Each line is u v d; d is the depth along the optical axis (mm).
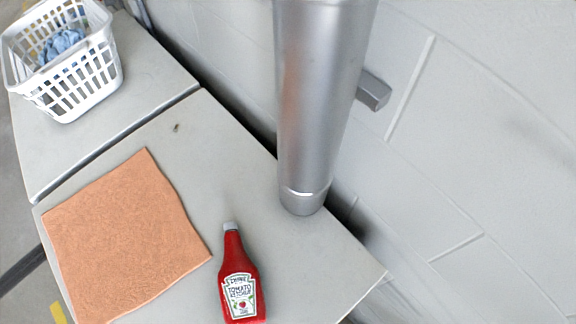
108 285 547
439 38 269
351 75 296
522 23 189
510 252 343
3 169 2063
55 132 758
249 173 685
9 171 2052
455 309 554
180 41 941
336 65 273
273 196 656
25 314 1480
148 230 611
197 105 792
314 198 553
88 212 629
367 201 602
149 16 1068
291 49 270
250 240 607
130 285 549
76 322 504
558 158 224
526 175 268
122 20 1040
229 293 508
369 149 490
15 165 2083
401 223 544
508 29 203
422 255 547
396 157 445
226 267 538
